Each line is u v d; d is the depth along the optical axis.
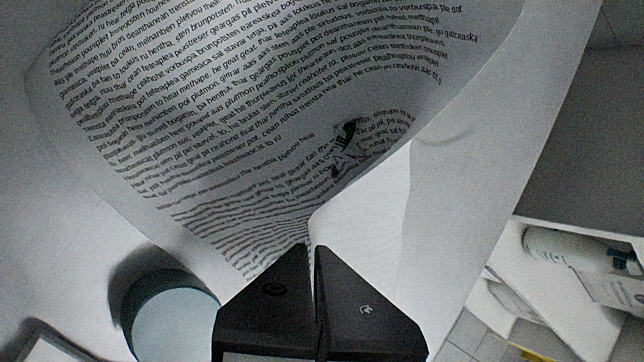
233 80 0.181
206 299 0.212
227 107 0.185
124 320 0.201
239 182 0.203
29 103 0.191
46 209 0.195
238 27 0.170
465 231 0.345
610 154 0.597
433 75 0.171
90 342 0.203
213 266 0.239
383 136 0.212
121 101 0.178
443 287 0.334
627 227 0.509
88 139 0.184
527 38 0.386
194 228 0.224
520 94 0.380
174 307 0.203
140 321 0.194
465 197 0.344
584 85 0.716
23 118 0.189
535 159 0.393
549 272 1.041
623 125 0.610
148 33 0.168
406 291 0.314
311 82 0.191
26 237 0.189
